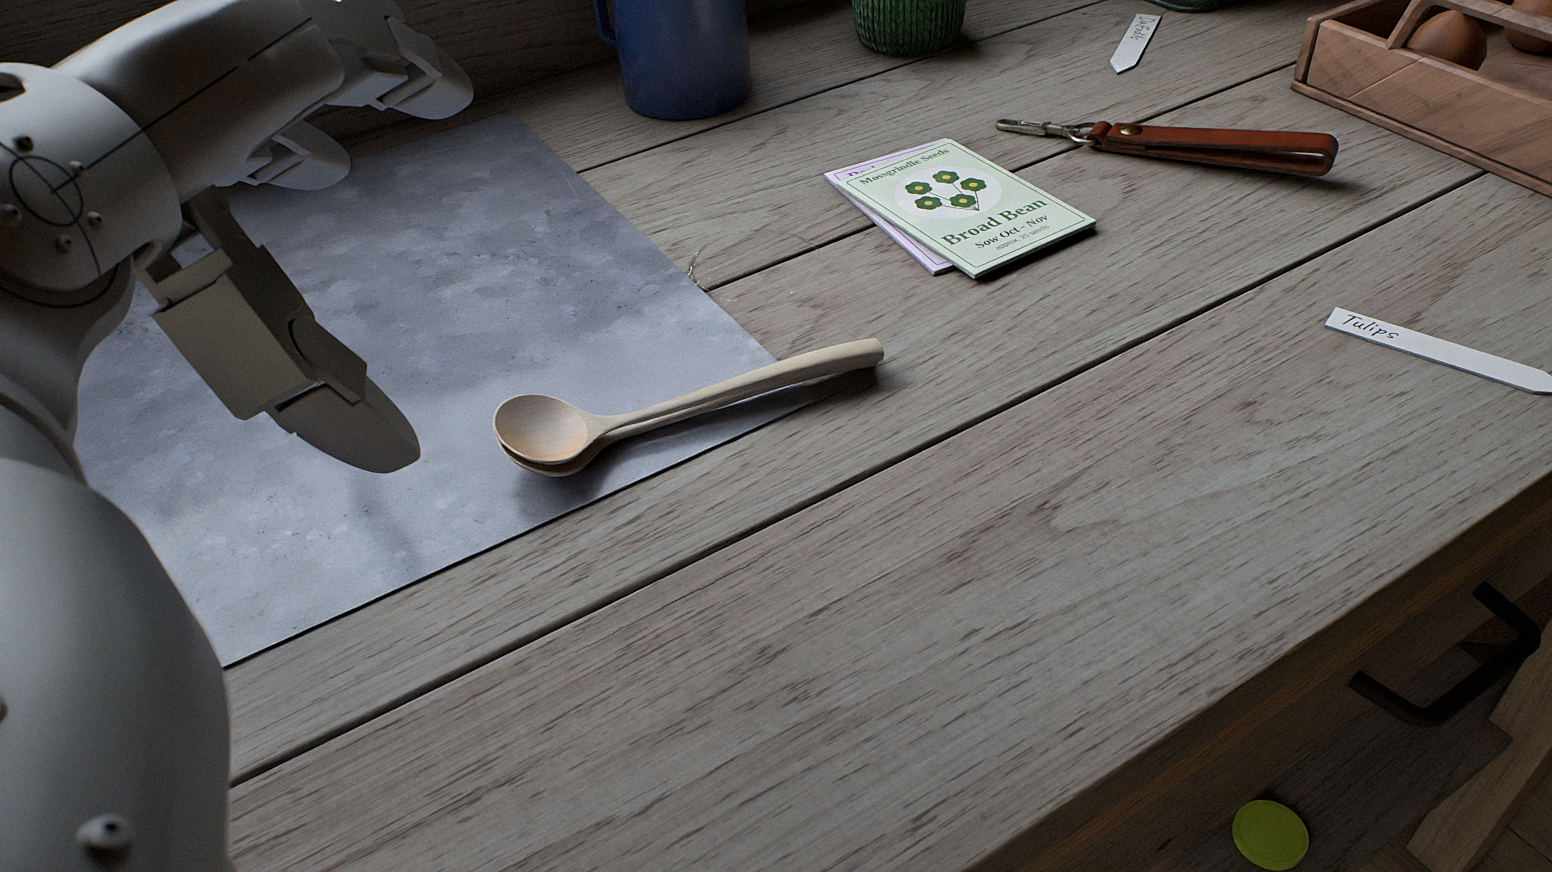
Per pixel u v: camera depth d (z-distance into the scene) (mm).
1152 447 441
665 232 587
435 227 604
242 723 369
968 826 326
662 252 572
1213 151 601
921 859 319
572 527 428
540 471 430
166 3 603
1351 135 622
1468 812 1101
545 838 331
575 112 703
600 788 343
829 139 654
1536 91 636
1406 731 1032
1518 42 669
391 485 450
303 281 571
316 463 463
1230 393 463
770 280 547
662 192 619
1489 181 577
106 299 225
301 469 461
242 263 284
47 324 209
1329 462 429
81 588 127
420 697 373
